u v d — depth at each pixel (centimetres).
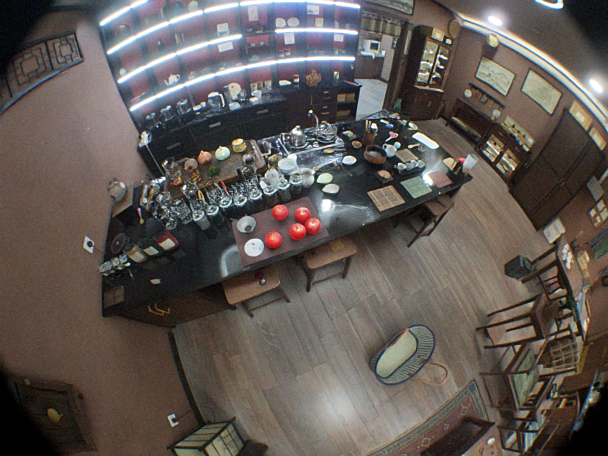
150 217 104.6
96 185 91.3
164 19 83.7
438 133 324.5
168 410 72.4
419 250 185.9
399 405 107.2
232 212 102.6
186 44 127.1
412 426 92.6
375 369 110.6
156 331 116.1
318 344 141.3
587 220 92.3
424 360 113.0
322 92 220.0
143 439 34.9
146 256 88.2
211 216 95.5
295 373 127.9
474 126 301.6
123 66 107.8
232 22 133.9
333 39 175.0
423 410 100.4
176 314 114.0
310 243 96.6
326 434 96.7
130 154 149.6
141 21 70.4
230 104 192.3
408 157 135.6
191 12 94.9
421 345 130.5
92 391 29.8
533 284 150.2
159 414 62.3
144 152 173.4
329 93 224.5
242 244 95.5
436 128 336.5
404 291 163.8
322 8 147.4
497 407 72.0
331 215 105.6
